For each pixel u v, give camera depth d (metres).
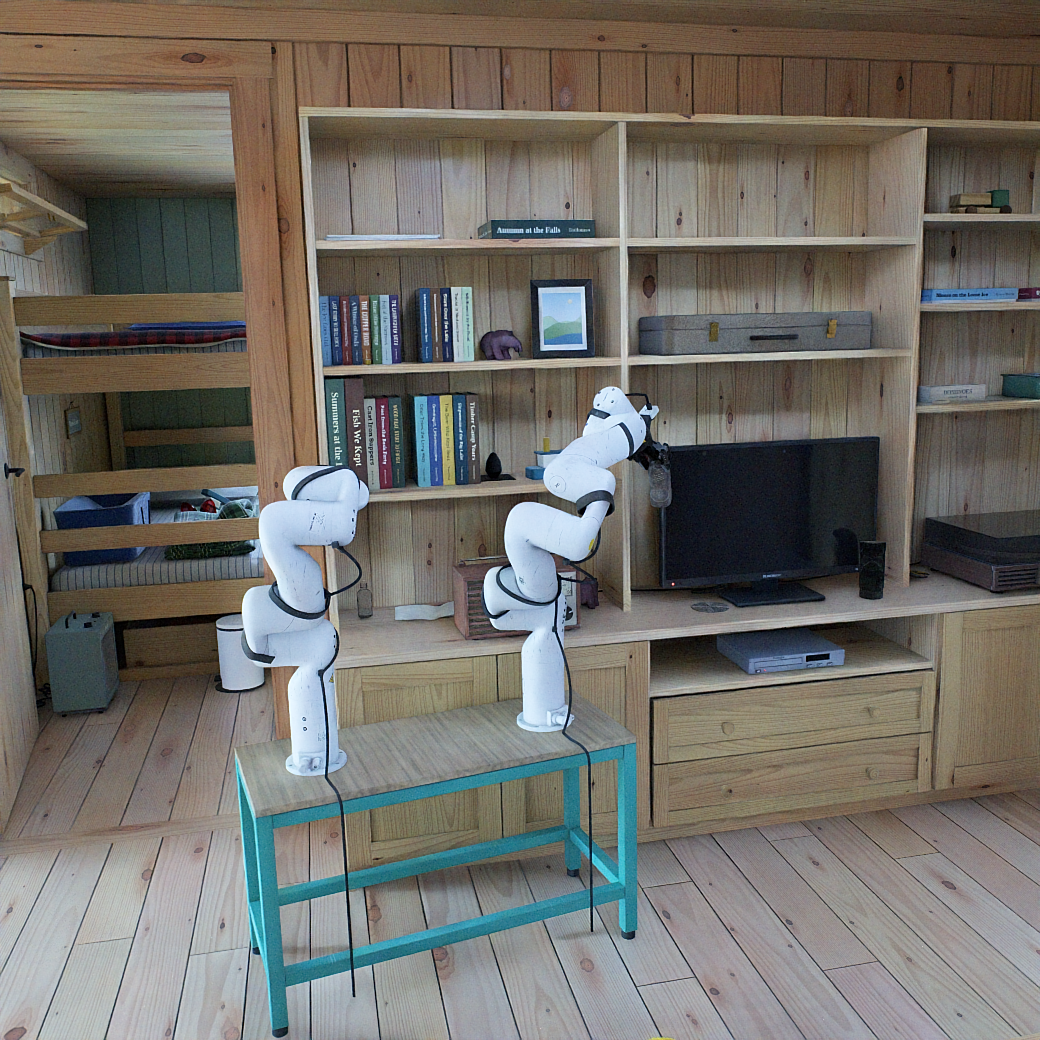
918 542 3.146
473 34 2.605
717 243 2.591
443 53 2.616
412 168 2.639
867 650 2.860
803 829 2.754
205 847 2.744
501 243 2.475
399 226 2.657
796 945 2.236
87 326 5.122
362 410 2.455
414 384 2.735
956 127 2.657
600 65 2.706
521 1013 2.036
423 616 2.679
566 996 2.085
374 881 2.336
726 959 2.193
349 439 2.460
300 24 2.514
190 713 3.746
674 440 2.919
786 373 2.957
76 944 2.311
